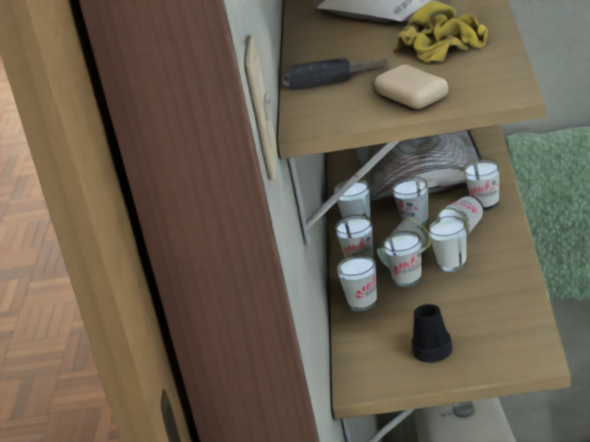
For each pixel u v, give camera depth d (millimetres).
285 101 1443
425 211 1820
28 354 3180
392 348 1603
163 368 1229
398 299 1691
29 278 3491
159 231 1177
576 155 2063
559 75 2105
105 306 1089
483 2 1582
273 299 1212
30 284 3463
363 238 1740
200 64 1097
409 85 1368
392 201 1907
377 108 1387
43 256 3579
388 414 2446
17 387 3069
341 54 1525
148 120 1123
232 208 1165
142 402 1138
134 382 1127
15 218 3799
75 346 3174
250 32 1286
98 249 1062
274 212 1259
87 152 1067
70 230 1053
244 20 1250
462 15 1560
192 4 1071
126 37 1086
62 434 2885
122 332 1102
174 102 1114
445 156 1901
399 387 1536
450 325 1622
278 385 1261
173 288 1207
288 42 1585
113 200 1131
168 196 1159
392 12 1558
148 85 1107
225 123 1124
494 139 2012
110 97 1113
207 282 1204
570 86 2114
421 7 1509
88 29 1082
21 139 4264
